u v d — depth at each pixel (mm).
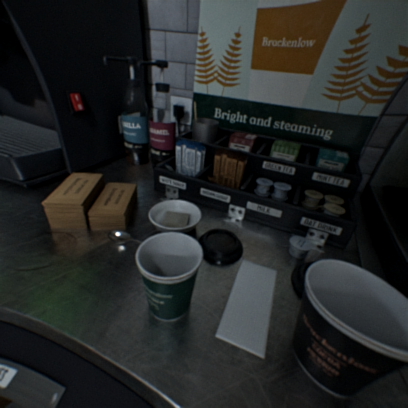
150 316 304
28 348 311
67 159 583
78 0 537
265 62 617
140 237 435
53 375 295
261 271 388
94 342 273
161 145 641
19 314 302
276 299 344
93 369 283
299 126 638
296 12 563
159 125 614
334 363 230
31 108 698
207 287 351
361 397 264
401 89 576
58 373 294
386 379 282
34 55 481
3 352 317
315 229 461
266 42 601
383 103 557
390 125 605
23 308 306
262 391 248
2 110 749
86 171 653
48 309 304
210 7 627
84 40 552
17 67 646
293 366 270
